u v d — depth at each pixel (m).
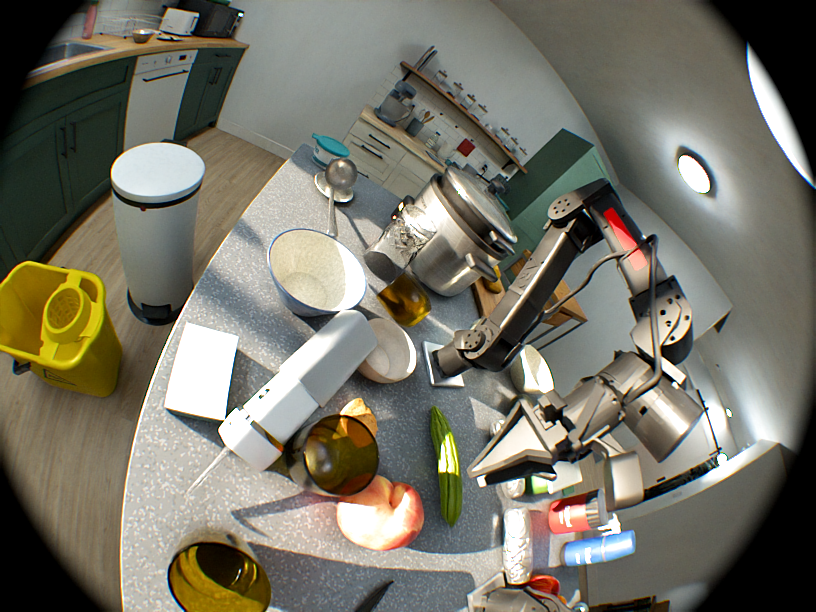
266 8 1.088
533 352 0.662
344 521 0.185
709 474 0.962
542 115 1.980
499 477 0.211
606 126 1.679
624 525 1.339
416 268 0.584
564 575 0.295
